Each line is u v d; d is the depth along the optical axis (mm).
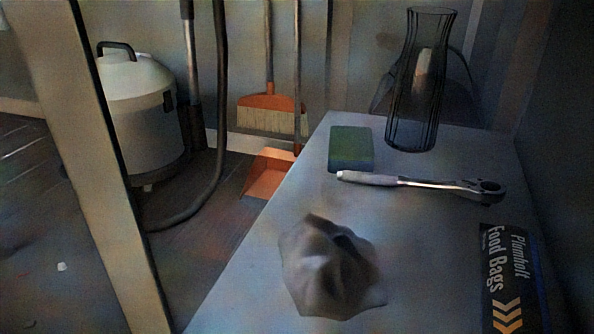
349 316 326
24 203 1203
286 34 1189
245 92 1347
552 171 480
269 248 403
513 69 586
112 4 1334
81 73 147
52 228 1094
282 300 345
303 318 329
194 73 1151
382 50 1120
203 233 1082
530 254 324
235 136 1450
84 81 148
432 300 345
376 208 461
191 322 326
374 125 661
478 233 422
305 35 1171
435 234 421
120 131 1090
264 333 317
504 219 442
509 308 278
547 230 463
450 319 327
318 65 1208
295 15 1023
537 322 266
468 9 993
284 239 411
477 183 460
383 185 490
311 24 1147
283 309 337
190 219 1137
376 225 434
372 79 1175
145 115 1099
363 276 352
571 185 419
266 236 419
